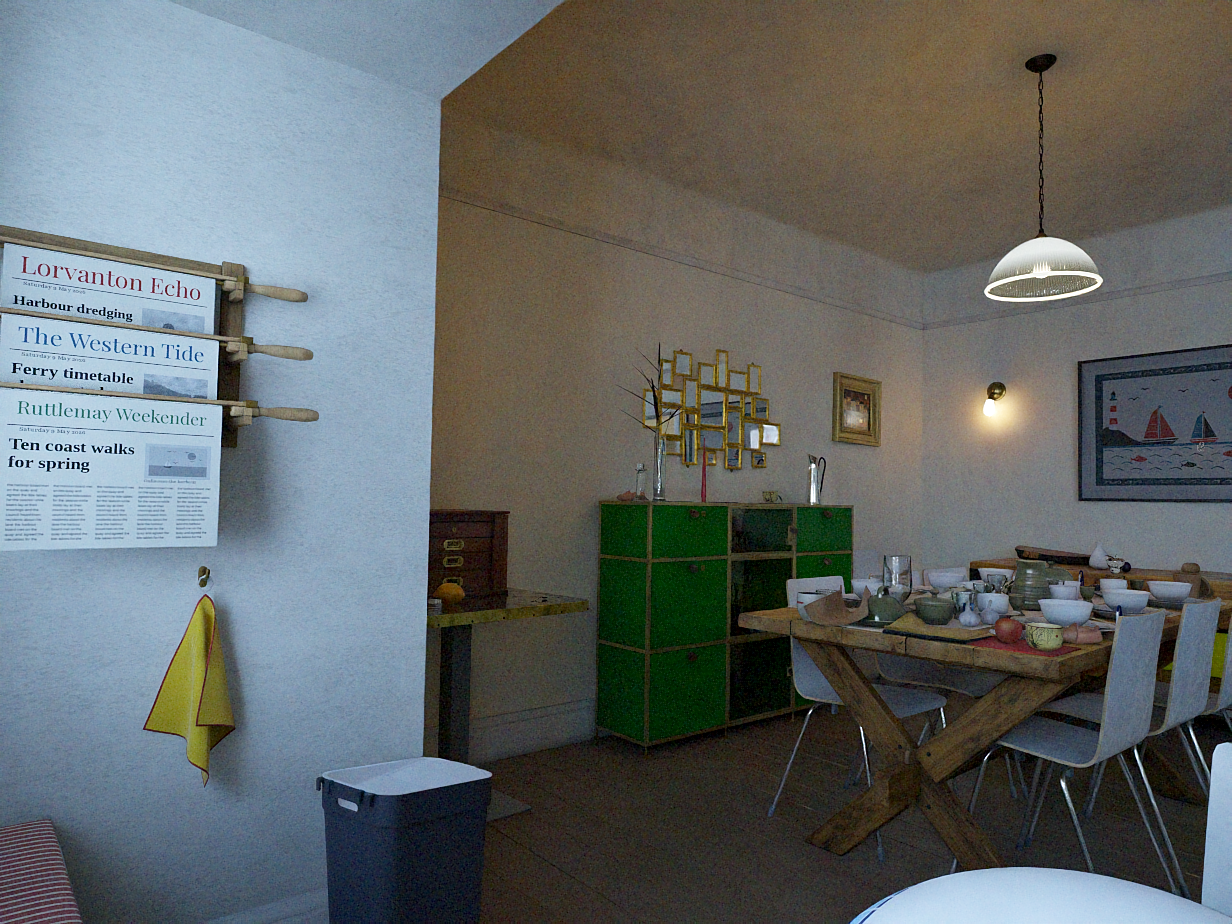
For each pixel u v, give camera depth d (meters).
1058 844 2.661
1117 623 2.067
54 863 1.340
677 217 4.189
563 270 3.716
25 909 1.182
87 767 1.606
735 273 4.438
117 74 1.664
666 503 3.573
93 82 1.636
